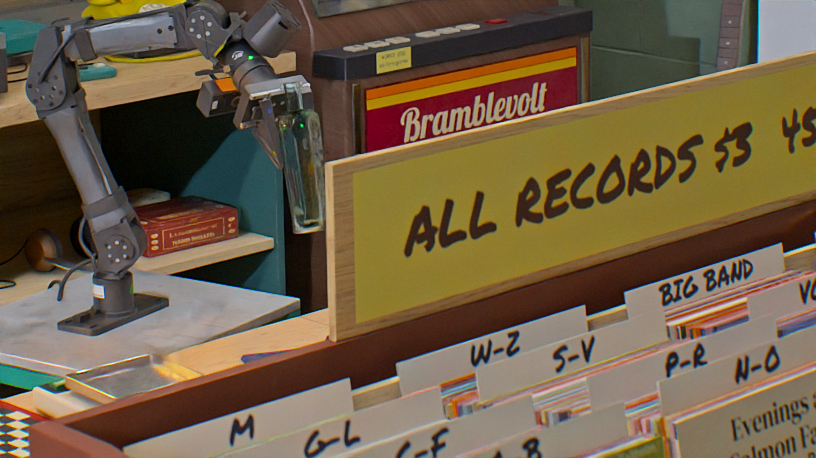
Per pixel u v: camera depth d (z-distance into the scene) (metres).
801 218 3.179
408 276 2.703
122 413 2.445
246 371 2.552
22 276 4.812
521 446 2.179
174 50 4.967
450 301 2.754
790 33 4.291
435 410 2.456
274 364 2.578
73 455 2.335
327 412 2.545
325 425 2.360
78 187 3.585
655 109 2.958
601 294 2.924
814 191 3.198
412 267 2.706
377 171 2.653
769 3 4.301
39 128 5.362
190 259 4.911
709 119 3.031
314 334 3.466
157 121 5.311
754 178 3.107
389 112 5.209
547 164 2.838
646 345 2.696
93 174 3.575
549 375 2.593
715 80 3.031
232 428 2.461
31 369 3.441
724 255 3.077
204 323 3.594
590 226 2.901
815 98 3.176
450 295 2.752
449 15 5.446
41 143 5.370
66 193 5.431
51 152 5.391
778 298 2.751
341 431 2.372
